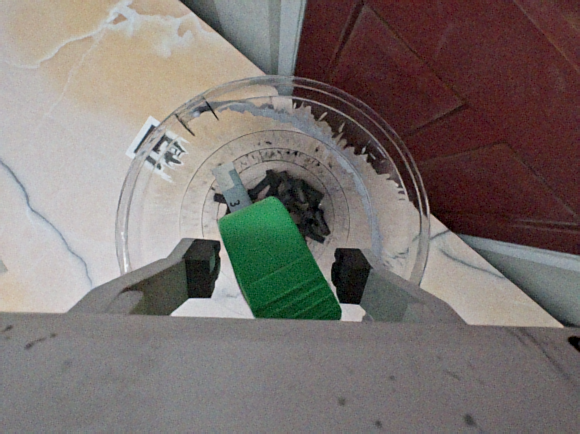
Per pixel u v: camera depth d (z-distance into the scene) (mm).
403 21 381
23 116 425
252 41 763
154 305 67
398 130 643
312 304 76
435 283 513
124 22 427
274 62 780
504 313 532
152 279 64
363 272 81
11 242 438
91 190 443
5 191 431
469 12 312
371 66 512
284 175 442
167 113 444
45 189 436
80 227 446
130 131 441
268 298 77
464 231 858
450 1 316
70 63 425
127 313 51
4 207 433
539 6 268
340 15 453
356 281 83
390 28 418
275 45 692
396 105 560
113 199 447
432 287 514
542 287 801
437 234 506
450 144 539
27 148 429
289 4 499
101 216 448
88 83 430
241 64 449
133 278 62
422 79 455
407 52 433
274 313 74
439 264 511
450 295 518
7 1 410
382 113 622
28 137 428
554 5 263
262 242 85
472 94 403
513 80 343
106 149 440
